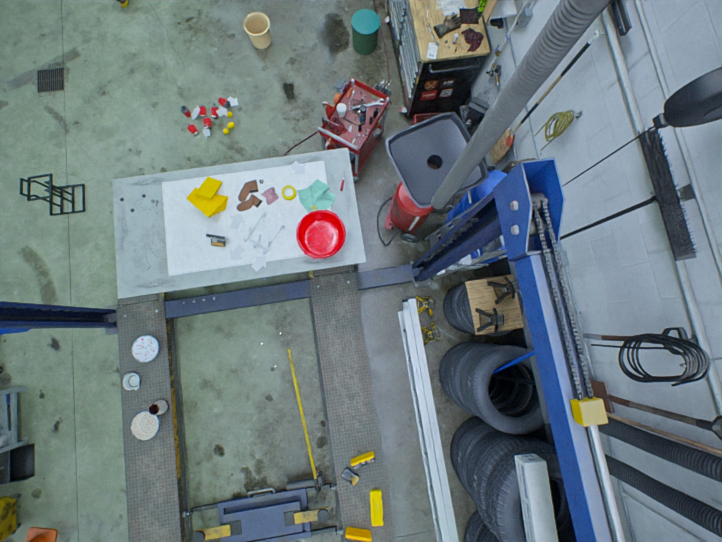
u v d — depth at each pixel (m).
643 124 1.790
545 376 1.518
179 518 3.334
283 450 3.607
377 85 3.443
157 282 2.930
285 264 2.973
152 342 3.555
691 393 1.791
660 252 1.847
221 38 4.319
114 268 3.862
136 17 4.342
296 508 3.409
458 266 3.380
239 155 4.090
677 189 1.673
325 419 3.572
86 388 3.665
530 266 1.507
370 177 4.078
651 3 1.699
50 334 3.741
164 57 4.265
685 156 1.625
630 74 1.867
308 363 3.744
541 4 2.475
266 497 3.468
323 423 3.654
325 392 3.534
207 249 2.979
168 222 3.009
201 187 2.919
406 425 3.666
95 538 3.452
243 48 4.303
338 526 3.508
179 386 3.684
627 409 2.236
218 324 3.790
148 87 4.201
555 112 2.497
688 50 1.566
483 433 3.218
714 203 1.552
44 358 3.703
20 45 4.255
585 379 1.361
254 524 3.381
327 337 3.618
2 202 3.952
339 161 3.124
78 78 4.202
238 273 2.954
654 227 1.860
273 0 4.414
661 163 1.613
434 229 3.996
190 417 3.640
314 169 3.106
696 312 1.645
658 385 1.980
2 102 4.137
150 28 4.322
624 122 1.947
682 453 1.689
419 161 2.626
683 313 1.770
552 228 1.448
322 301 3.673
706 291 1.642
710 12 1.460
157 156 4.069
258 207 3.044
